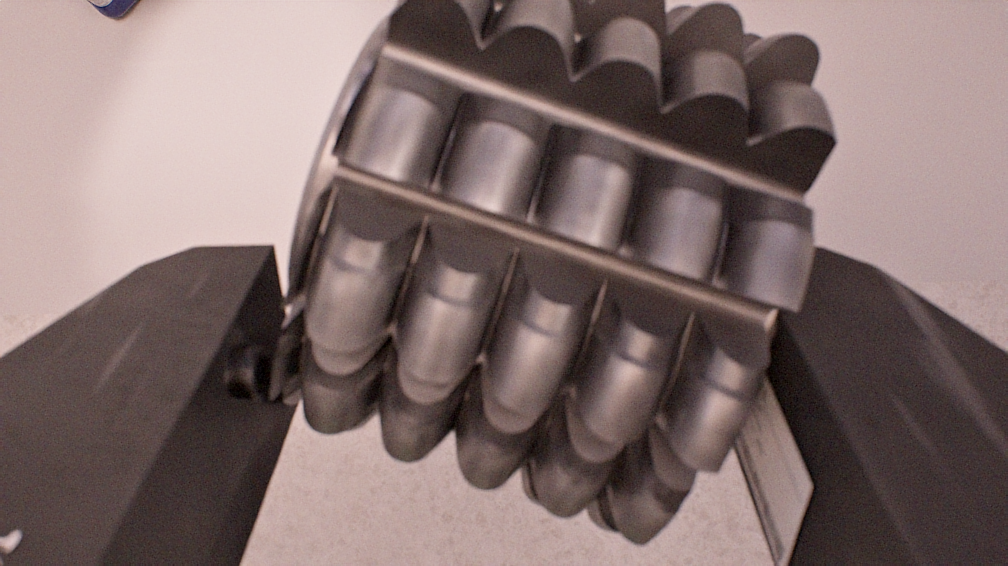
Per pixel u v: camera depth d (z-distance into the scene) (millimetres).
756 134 78
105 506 61
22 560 57
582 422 83
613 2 86
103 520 60
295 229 86
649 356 73
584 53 79
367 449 338
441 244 75
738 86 75
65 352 79
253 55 339
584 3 87
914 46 339
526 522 338
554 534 338
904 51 339
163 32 339
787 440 81
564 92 78
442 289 72
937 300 339
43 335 81
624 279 79
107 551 57
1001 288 339
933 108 338
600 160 71
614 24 78
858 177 338
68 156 338
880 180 338
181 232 338
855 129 338
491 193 68
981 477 64
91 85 338
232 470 83
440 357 73
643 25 78
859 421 70
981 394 73
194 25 339
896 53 339
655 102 76
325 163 82
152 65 339
